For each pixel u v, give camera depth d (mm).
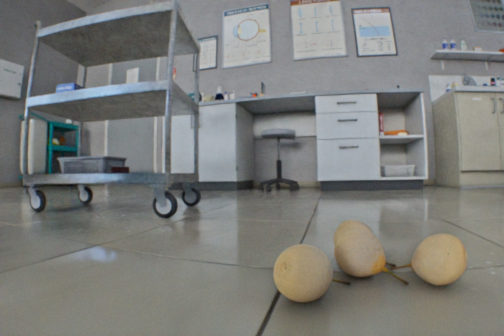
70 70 3768
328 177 2192
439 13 2440
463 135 1915
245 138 2705
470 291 285
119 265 446
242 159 2601
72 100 965
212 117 2491
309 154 2858
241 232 746
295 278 295
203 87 3222
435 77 2467
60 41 1062
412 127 2297
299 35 2892
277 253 541
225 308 309
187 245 605
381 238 614
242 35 3086
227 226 833
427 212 929
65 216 930
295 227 799
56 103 977
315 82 2846
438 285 322
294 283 295
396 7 2582
